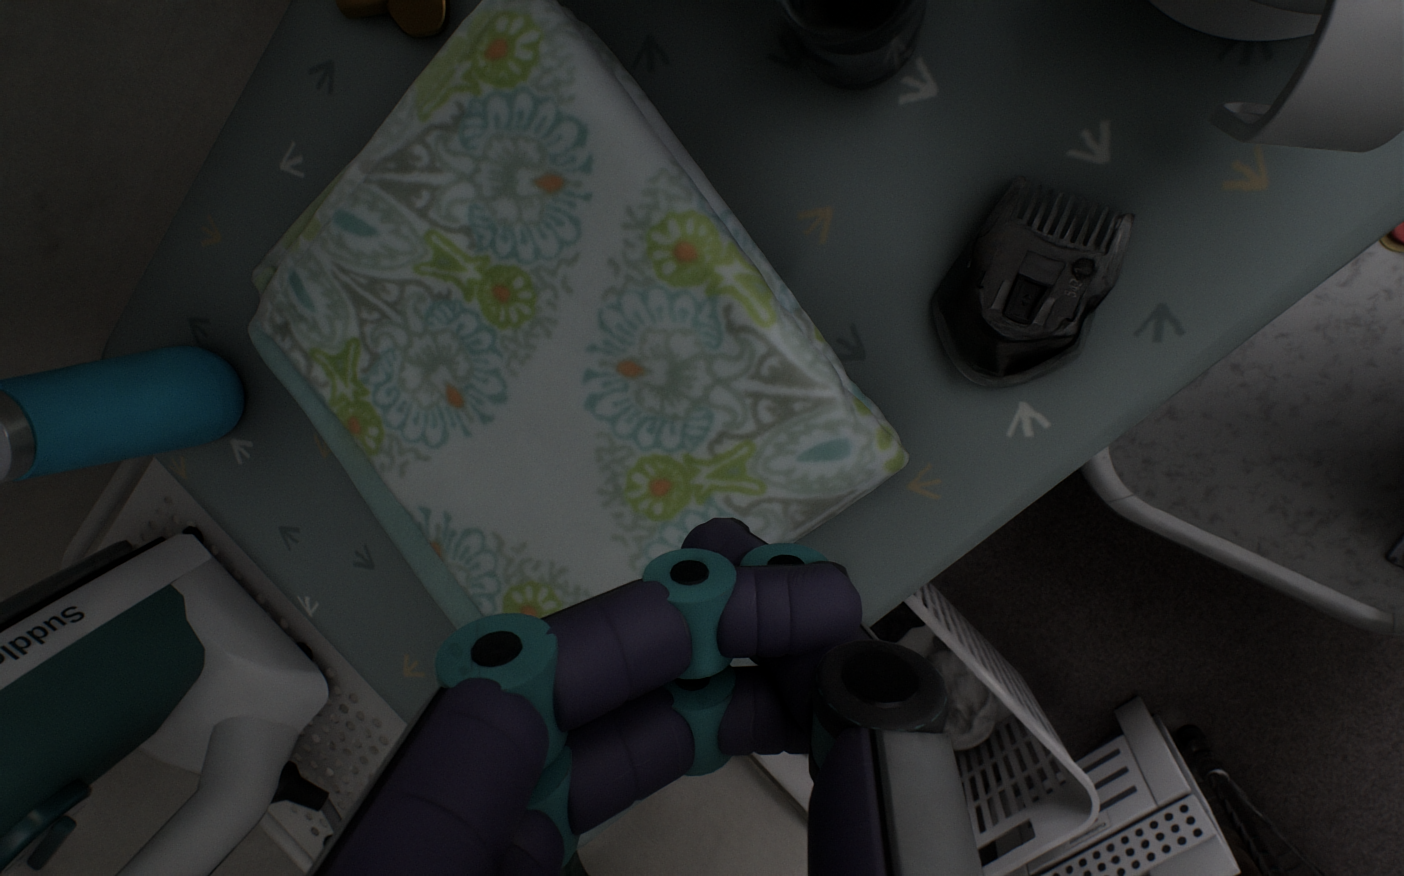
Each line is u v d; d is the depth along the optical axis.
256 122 0.311
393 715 0.398
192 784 0.565
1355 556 0.773
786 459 0.238
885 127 0.246
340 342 0.279
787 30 0.247
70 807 0.313
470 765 0.074
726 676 0.112
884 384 0.265
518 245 0.252
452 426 0.272
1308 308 0.735
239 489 0.361
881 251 0.255
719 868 0.883
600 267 0.242
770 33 0.249
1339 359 0.737
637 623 0.095
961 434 0.262
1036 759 1.176
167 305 0.347
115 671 0.333
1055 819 0.956
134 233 0.365
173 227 0.336
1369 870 1.076
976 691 1.101
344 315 0.276
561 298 0.250
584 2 0.263
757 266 0.251
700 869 0.862
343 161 0.304
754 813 0.997
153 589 0.365
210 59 0.323
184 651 0.363
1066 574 1.097
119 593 0.352
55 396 0.267
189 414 0.310
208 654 0.374
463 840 0.068
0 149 0.286
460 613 0.281
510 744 0.078
